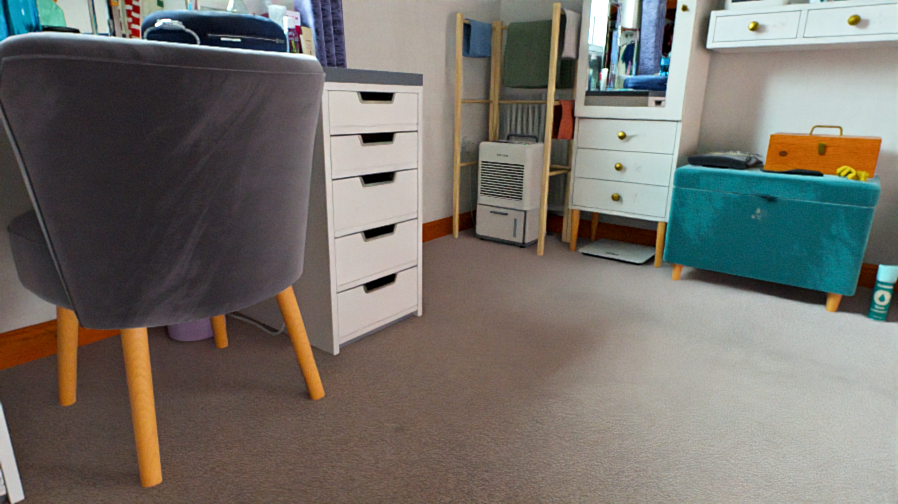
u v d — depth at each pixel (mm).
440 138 2538
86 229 806
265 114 879
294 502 899
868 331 1619
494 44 2611
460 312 1715
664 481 963
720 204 1872
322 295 1383
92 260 827
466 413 1162
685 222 1957
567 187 2532
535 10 2619
